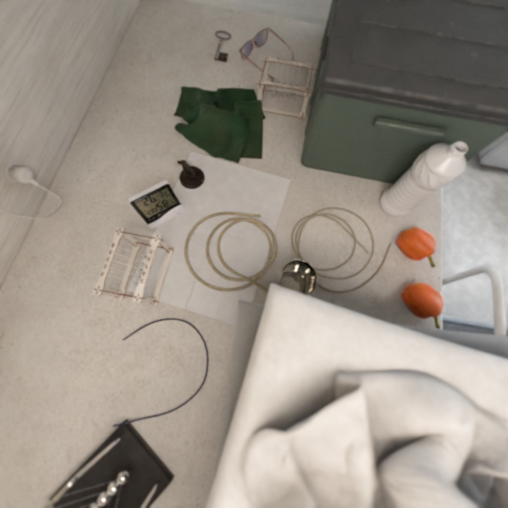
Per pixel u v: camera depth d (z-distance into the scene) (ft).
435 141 1.940
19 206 2.201
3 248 2.139
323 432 0.896
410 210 2.367
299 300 1.097
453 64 1.692
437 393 0.912
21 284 2.179
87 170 2.496
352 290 2.225
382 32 1.756
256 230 2.371
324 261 2.308
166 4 3.160
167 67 2.883
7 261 2.194
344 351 1.013
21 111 2.061
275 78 2.605
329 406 0.836
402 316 2.192
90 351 2.049
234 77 2.869
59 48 2.269
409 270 2.307
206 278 2.235
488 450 0.874
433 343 1.066
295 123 2.718
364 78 1.638
